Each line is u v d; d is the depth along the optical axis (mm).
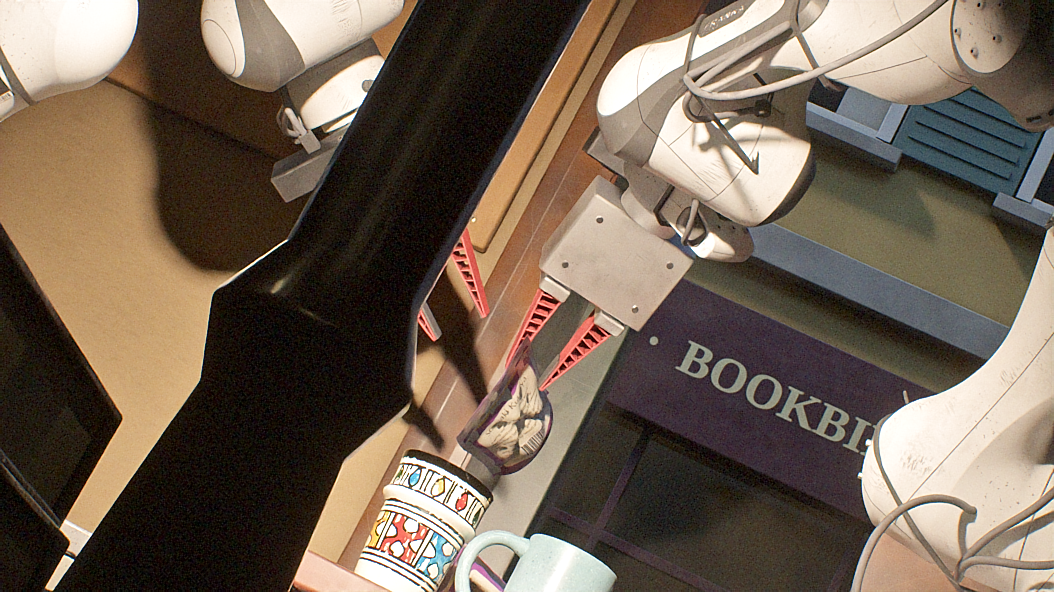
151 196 2503
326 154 1980
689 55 1783
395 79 433
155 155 2520
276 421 408
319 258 417
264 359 409
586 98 2491
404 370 418
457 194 429
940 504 1573
